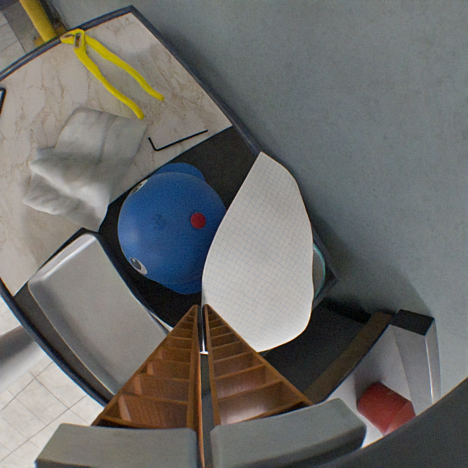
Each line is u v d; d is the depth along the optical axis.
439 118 0.106
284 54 0.174
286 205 0.175
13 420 0.740
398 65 0.103
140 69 0.230
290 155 0.304
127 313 0.241
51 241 0.214
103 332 0.232
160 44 0.233
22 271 0.201
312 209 0.355
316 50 0.145
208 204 0.188
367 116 0.161
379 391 0.271
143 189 0.174
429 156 0.134
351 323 0.382
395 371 0.318
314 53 0.149
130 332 0.243
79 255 0.220
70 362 0.226
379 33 0.094
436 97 0.097
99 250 0.228
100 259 0.229
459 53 0.063
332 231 0.347
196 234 0.179
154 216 0.166
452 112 0.094
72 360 0.227
